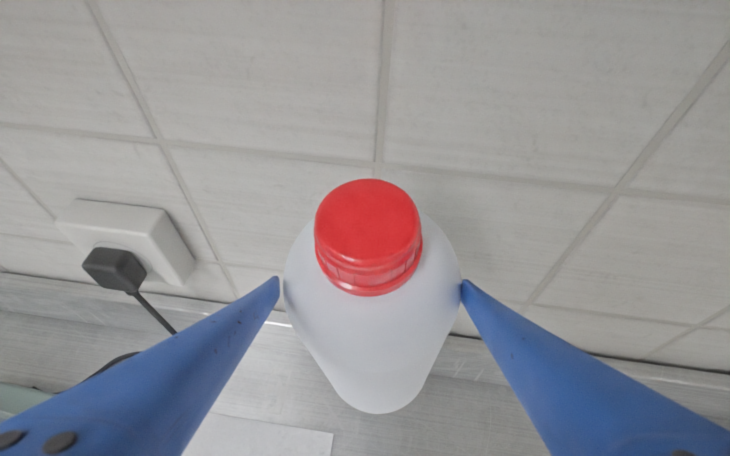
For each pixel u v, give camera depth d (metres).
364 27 0.178
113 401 0.073
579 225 0.260
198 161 0.265
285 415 0.441
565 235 0.270
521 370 0.099
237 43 0.193
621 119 0.195
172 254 0.332
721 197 0.225
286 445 0.419
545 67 0.180
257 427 0.430
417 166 0.241
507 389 0.465
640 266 0.285
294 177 0.264
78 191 0.313
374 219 0.132
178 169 0.276
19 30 0.205
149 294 0.441
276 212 0.297
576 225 0.261
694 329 0.346
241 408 0.445
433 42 0.179
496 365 0.420
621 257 0.280
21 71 0.226
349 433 0.430
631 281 0.301
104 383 0.079
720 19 0.155
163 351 0.094
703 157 0.206
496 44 0.175
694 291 0.300
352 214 0.134
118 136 0.259
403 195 0.137
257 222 0.311
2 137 0.274
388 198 0.137
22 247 0.408
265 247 0.339
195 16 0.185
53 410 0.069
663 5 0.154
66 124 0.255
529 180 0.238
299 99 0.214
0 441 0.061
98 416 0.068
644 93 0.183
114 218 0.305
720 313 0.321
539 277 0.315
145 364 0.087
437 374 0.469
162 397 0.078
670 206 0.236
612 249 0.275
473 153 0.226
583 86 0.185
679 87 0.179
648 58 0.171
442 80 0.193
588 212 0.249
